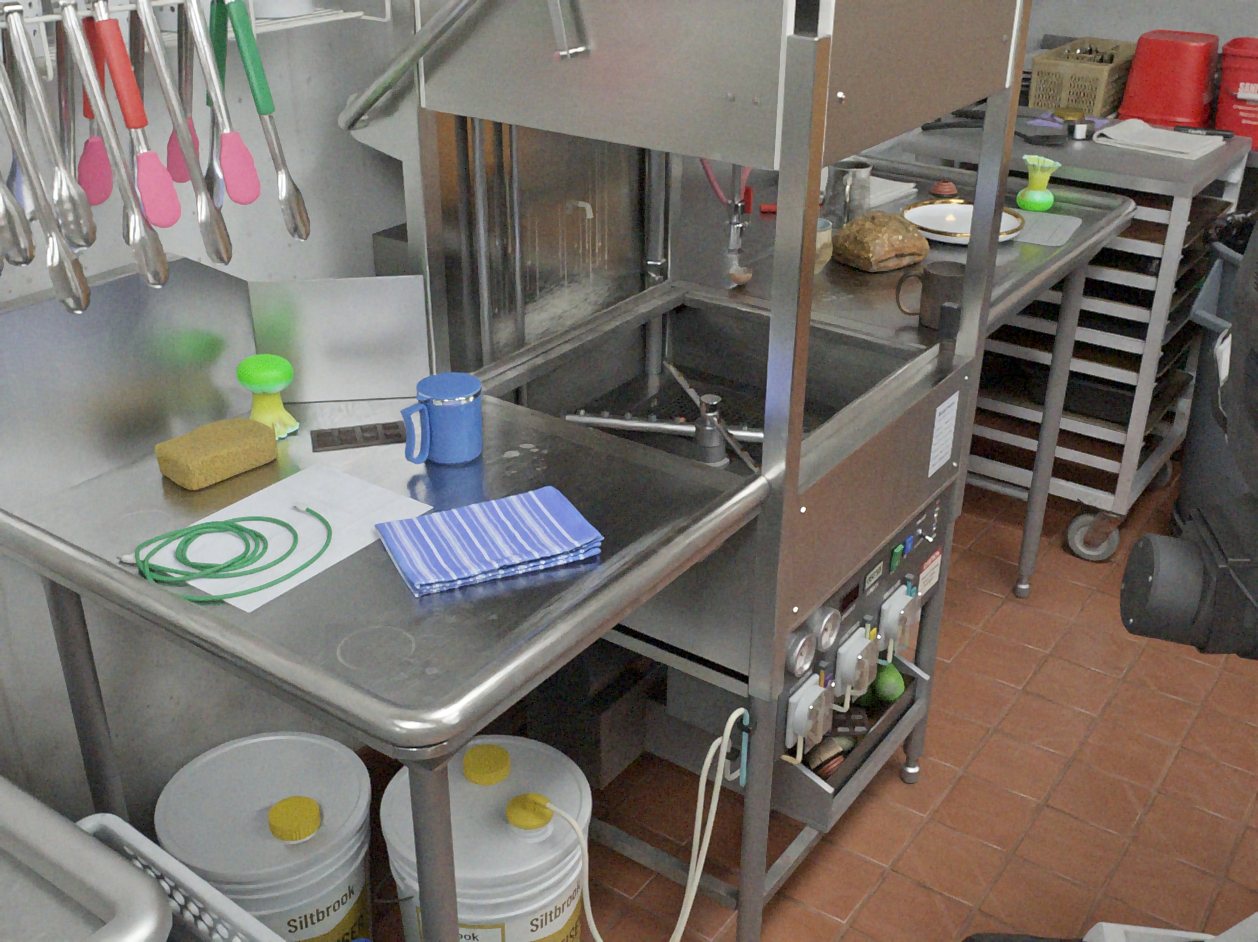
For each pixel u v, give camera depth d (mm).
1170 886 2321
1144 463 3339
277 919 1883
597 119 1635
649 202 2333
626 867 2352
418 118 1801
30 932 1059
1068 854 2388
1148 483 3315
